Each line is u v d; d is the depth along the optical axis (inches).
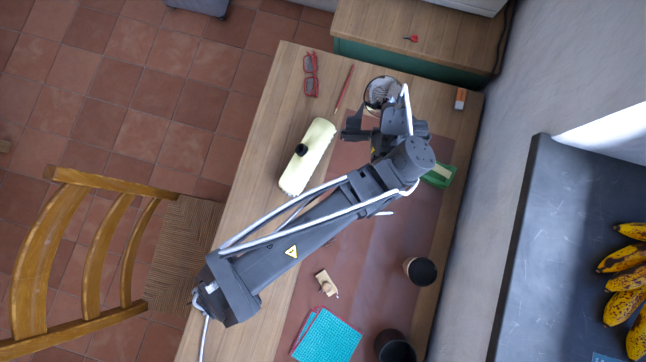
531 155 21.92
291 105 33.24
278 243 15.71
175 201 43.51
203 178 62.22
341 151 32.49
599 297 20.14
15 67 65.73
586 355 19.67
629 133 17.98
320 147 30.70
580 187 21.10
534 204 20.97
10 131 63.85
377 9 32.52
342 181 17.10
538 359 19.66
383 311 30.26
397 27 32.23
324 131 31.06
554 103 21.85
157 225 61.04
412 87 33.41
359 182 17.42
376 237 31.16
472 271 26.47
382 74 33.63
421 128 22.06
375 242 31.06
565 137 20.72
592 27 20.19
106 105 64.46
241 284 14.43
